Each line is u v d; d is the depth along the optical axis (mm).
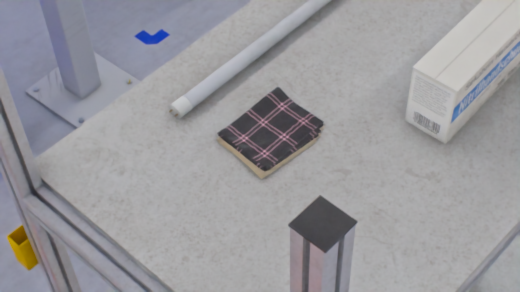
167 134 1370
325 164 1324
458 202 1274
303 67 1452
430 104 1307
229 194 1294
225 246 1238
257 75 1444
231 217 1268
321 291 763
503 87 1412
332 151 1339
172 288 1198
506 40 1310
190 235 1251
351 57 1464
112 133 1374
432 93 1288
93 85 3244
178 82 1439
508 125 1362
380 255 1221
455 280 1193
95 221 1270
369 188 1294
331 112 1389
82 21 3018
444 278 1196
